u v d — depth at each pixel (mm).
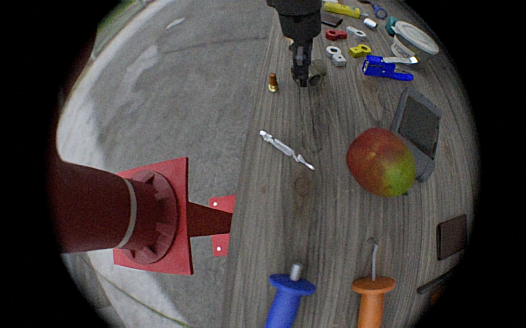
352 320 212
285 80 387
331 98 355
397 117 287
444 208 241
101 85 2190
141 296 1015
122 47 2661
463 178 247
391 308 203
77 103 2287
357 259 249
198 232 471
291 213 291
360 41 418
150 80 1825
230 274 270
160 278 1060
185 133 1434
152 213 272
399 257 235
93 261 1153
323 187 298
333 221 277
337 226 273
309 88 371
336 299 232
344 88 361
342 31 414
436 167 271
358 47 381
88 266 1138
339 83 367
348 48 409
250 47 1724
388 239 250
